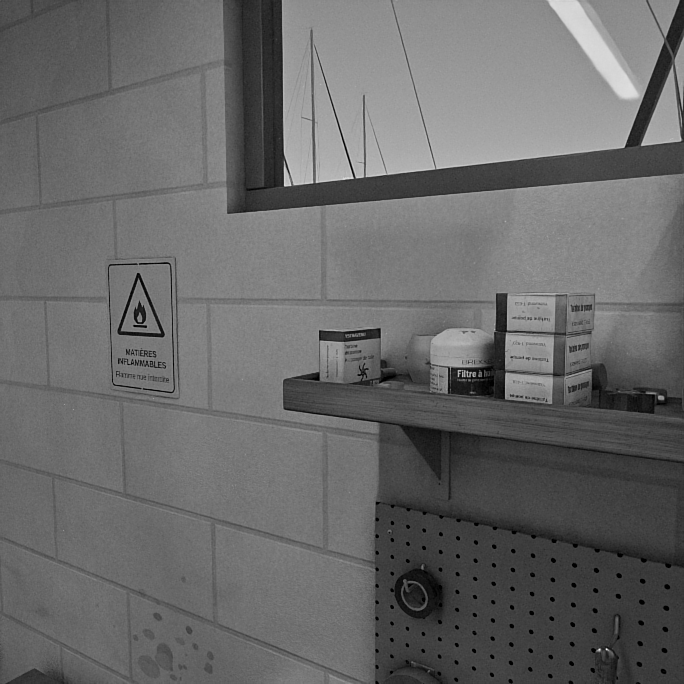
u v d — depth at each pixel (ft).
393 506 3.003
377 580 3.085
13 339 4.860
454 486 2.898
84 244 4.281
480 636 2.804
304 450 3.366
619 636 2.476
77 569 4.619
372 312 3.069
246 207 3.654
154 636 4.185
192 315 3.758
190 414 3.832
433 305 2.887
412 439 2.656
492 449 2.783
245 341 3.540
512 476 2.742
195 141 3.636
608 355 2.488
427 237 2.878
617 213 2.431
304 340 3.311
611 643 2.382
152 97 3.806
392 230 2.975
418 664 2.983
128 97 3.925
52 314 4.549
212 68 3.522
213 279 3.640
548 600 2.622
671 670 2.381
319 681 3.430
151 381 3.990
